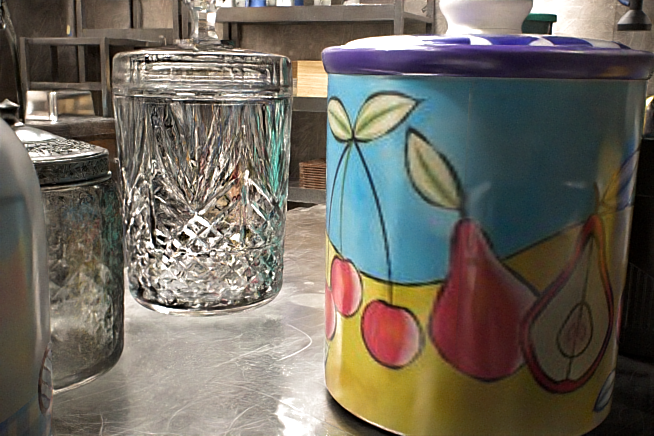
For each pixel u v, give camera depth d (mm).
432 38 355
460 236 355
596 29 2945
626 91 359
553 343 367
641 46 2889
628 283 506
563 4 2979
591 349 381
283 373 473
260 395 441
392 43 365
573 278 364
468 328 363
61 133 2499
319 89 3080
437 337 368
